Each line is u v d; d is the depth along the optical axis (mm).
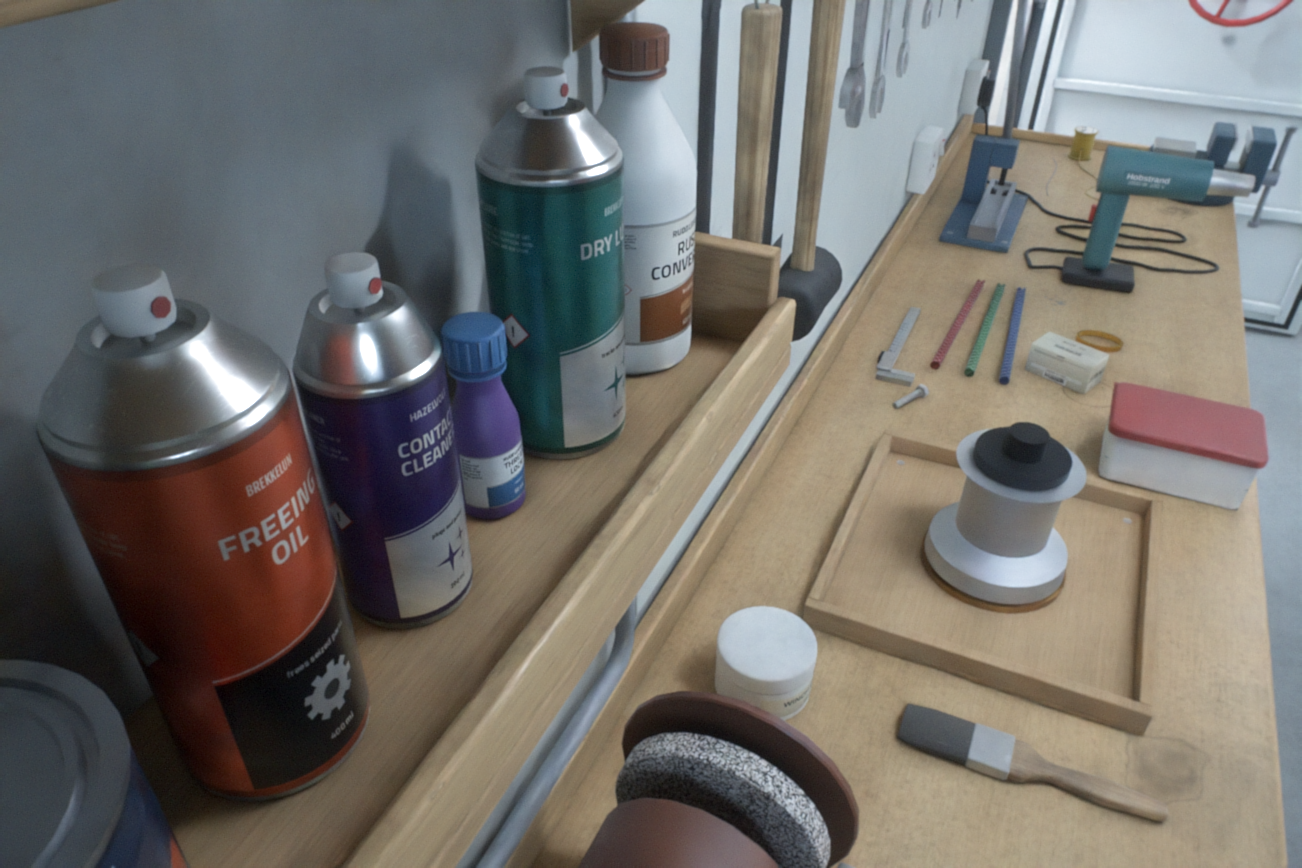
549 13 509
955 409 1295
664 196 488
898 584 1015
